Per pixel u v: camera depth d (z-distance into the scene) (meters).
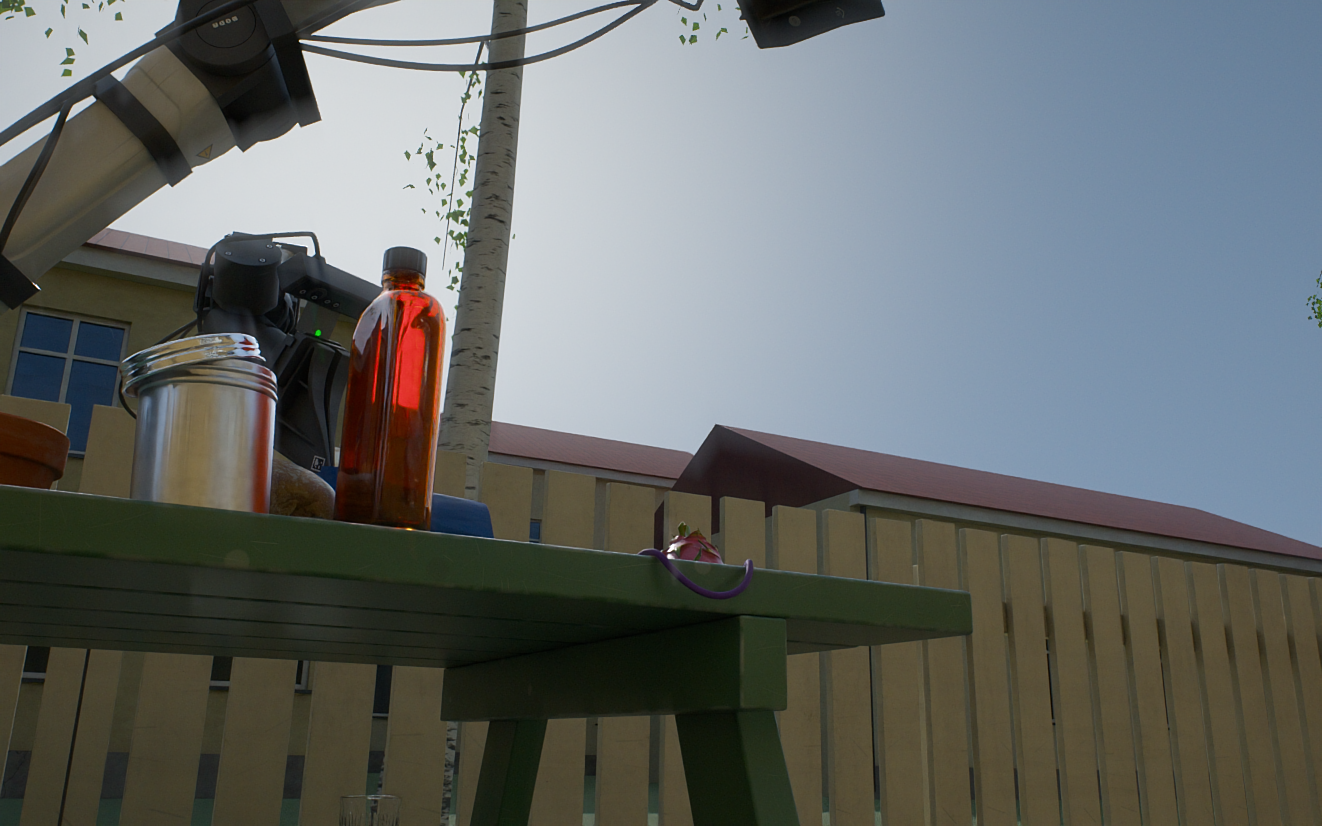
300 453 0.968
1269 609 2.844
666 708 0.848
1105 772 2.441
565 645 1.038
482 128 5.139
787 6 0.713
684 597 0.753
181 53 0.688
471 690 1.274
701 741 0.871
